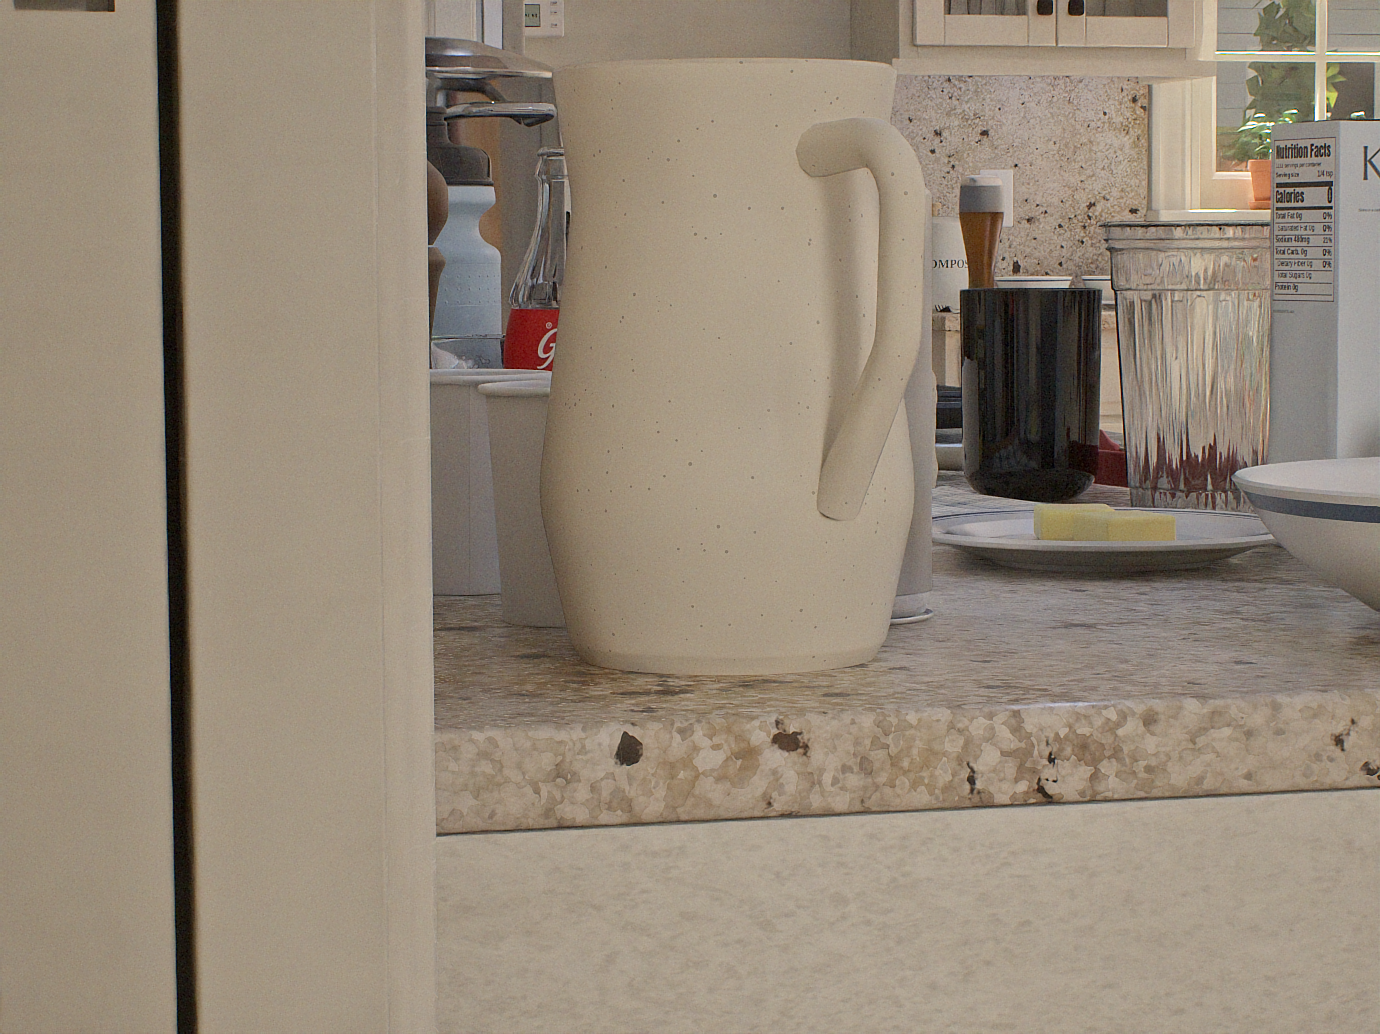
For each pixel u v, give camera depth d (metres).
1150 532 1.339
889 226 0.973
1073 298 1.654
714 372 1.004
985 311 1.660
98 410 0.628
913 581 1.152
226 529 0.637
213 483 0.636
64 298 0.625
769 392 1.005
